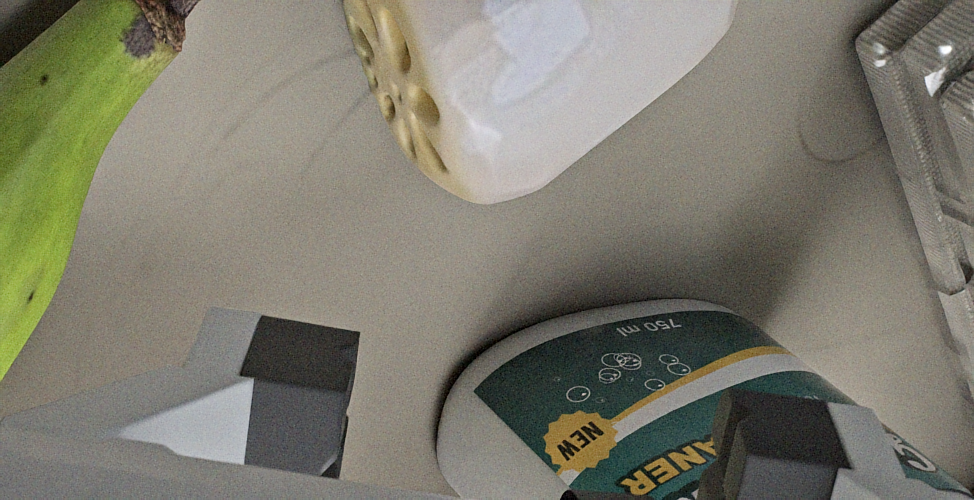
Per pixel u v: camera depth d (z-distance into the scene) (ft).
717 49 1.449
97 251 1.211
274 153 1.254
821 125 1.566
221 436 0.478
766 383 1.424
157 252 1.239
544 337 1.448
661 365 1.421
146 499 0.353
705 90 1.464
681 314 1.510
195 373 0.480
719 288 1.595
